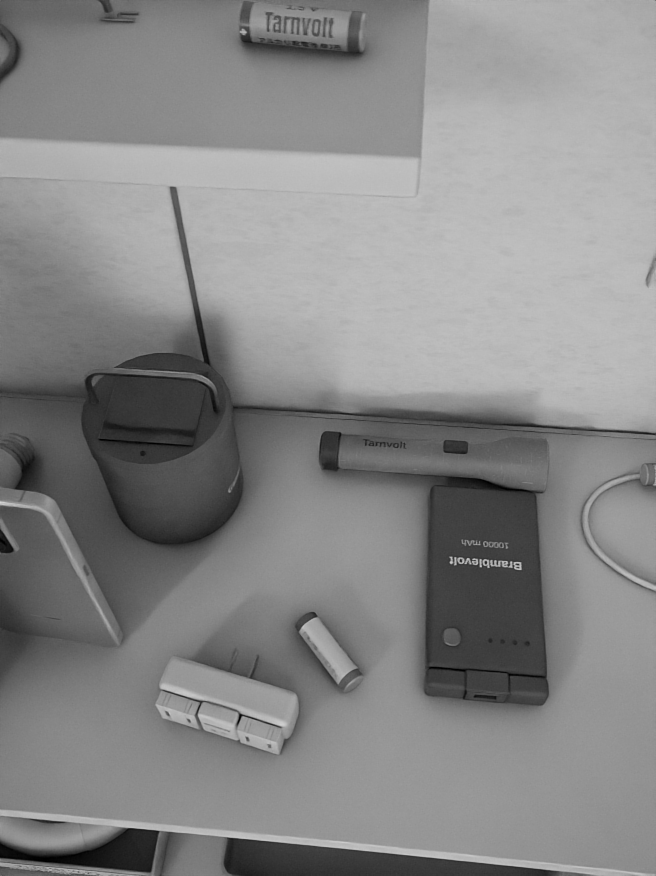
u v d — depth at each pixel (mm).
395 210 466
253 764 472
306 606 527
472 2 373
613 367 551
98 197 478
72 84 332
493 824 453
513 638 495
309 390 599
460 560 525
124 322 559
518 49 388
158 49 346
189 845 817
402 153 304
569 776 467
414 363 566
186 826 455
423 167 442
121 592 534
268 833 452
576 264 485
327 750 476
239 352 573
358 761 473
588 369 555
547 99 406
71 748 479
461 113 416
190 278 525
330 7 363
